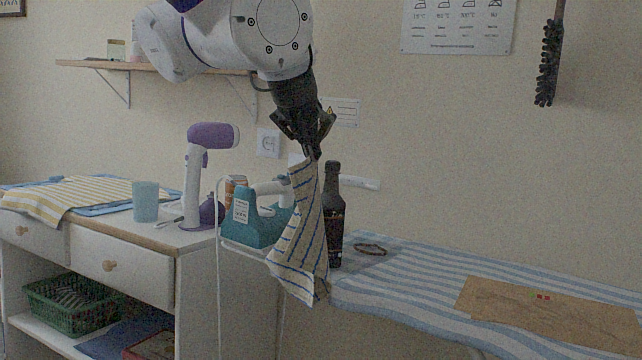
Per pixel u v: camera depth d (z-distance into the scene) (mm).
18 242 1471
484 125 1091
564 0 954
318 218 845
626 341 720
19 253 1624
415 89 1168
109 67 1491
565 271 1037
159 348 1378
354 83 1255
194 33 526
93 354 1414
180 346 1146
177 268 1114
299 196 823
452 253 1079
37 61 2051
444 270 975
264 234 982
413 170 1196
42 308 1579
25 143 2184
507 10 1034
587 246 1008
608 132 964
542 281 949
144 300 1204
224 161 1536
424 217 1195
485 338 719
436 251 1090
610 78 951
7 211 1485
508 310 801
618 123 953
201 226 1246
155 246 1124
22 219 1441
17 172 2255
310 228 832
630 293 903
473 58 1087
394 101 1201
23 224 1441
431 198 1179
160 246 1114
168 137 1665
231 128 1236
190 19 491
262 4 467
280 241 894
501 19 1043
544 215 1046
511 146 1066
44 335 1527
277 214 1075
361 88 1246
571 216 1018
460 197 1141
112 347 1450
